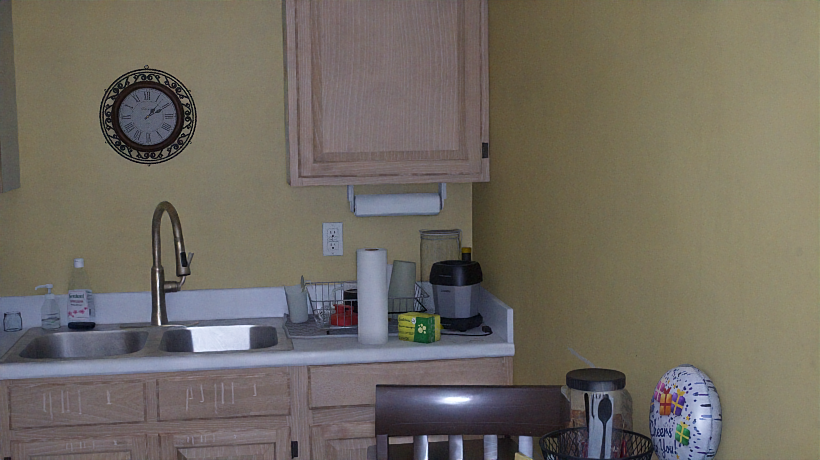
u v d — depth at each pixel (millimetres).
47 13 3750
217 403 3321
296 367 3364
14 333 3708
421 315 3481
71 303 3733
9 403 3240
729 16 1864
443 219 4005
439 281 3623
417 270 4010
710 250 1968
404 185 3974
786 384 1705
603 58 2516
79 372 3250
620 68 2405
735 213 1864
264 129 3887
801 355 1656
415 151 3642
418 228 3996
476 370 3414
